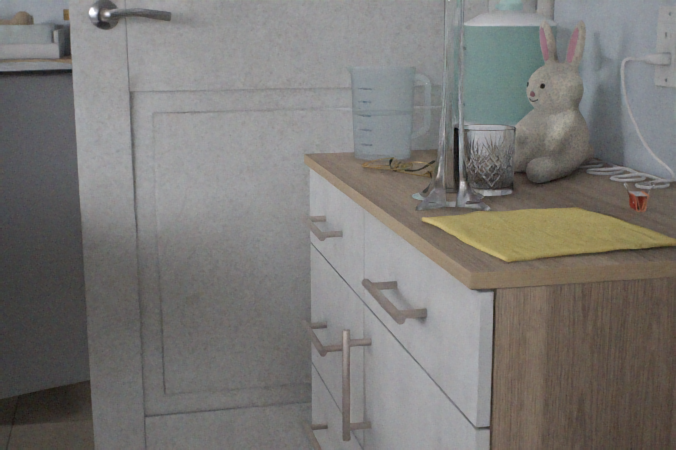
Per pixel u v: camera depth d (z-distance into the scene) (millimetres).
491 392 1045
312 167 1789
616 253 1083
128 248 1947
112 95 1883
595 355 1054
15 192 2409
